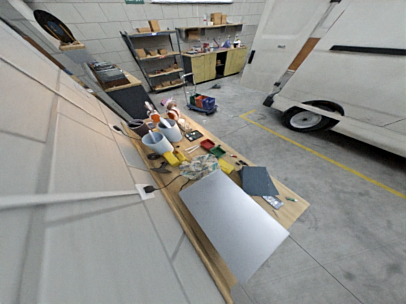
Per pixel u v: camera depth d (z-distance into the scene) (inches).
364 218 42.48
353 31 36.39
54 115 10.86
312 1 38.10
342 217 42.97
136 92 65.78
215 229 13.23
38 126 8.31
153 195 14.99
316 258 36.05
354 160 59.24
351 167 56.64
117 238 7.06
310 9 39.49
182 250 11.91
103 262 5.58
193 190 16.40
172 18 90.54
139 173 17.57
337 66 43.14
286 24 45.52
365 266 34.49
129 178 13.76
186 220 17.53
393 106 39.79
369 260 35.28
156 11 83.04
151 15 83.39
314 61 46.77
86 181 8.25
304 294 31.50
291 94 61.67
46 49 37.73
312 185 51.48
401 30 31.10
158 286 6.96
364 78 40.37
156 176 21.60
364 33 35.23
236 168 23.73
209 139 27.44
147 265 7.39
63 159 8.02
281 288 32.36
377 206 44.91
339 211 44.31
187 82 146.15
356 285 32.16
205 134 31.25
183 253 11.66
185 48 113.43
